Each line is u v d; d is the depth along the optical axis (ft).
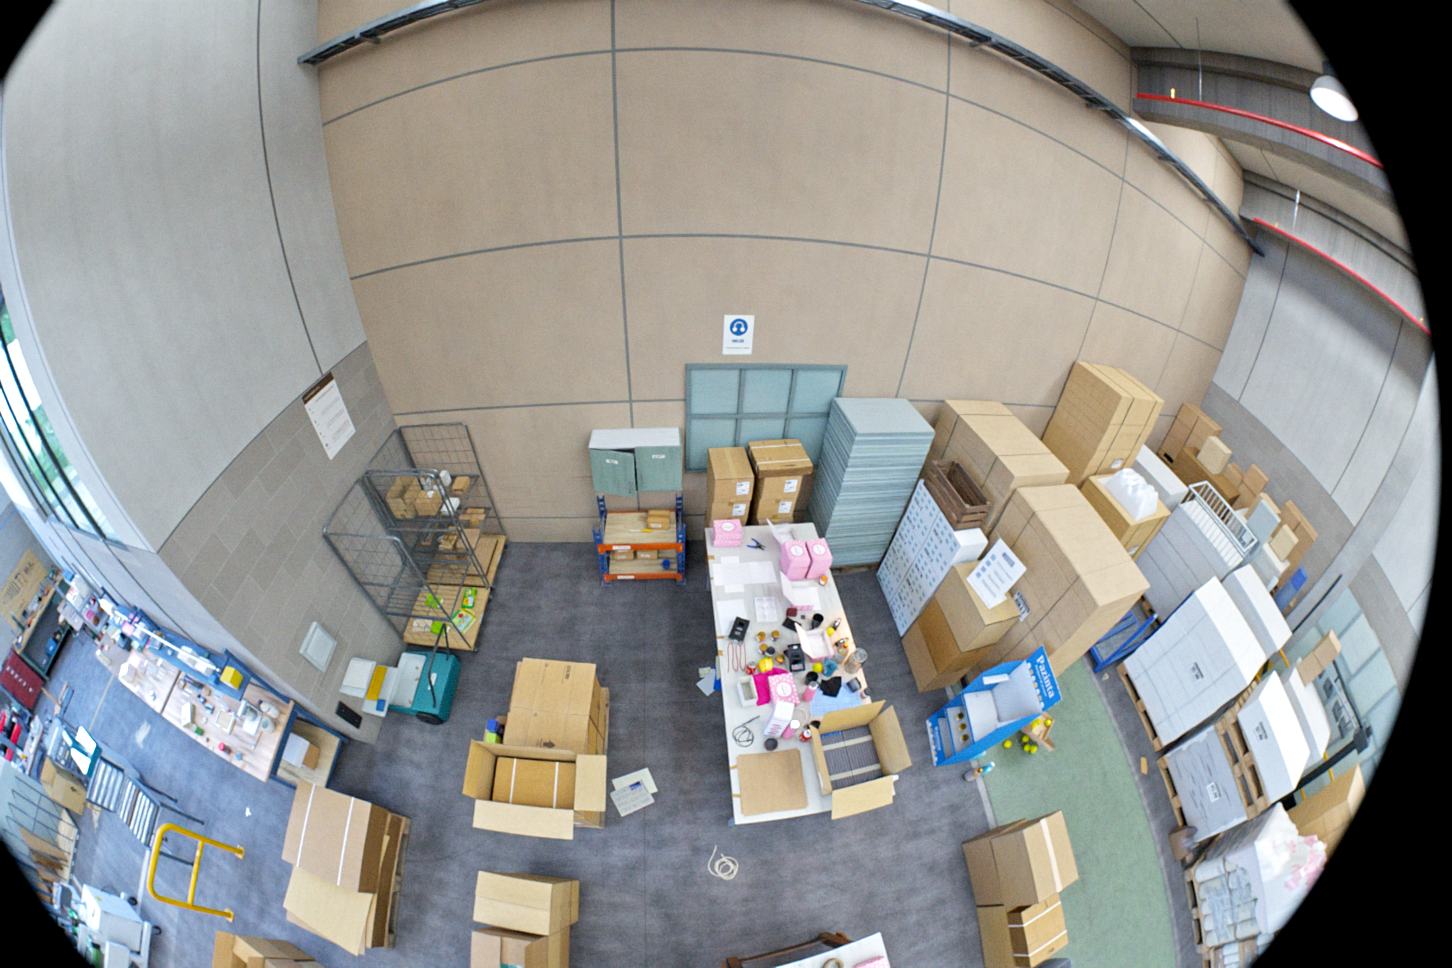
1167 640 6.942
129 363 3.012
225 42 2.381
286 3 3.161
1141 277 8.693
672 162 8.243
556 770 6.793
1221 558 6.691
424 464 13.239
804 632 9.053
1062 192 7.639
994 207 8.347
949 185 8.171
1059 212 8.044
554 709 8.234
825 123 7.553
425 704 9.508
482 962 3.368
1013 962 2.684
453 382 11.449
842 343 11.092
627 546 12.923
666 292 10.206
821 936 5.166
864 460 11.091
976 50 5.664
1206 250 7.078
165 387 3.887
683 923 5.893
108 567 4.402
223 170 4.033
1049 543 7.448
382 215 8.300
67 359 1.699
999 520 9.707
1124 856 3.816
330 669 7.894
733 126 7.712
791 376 11.692
